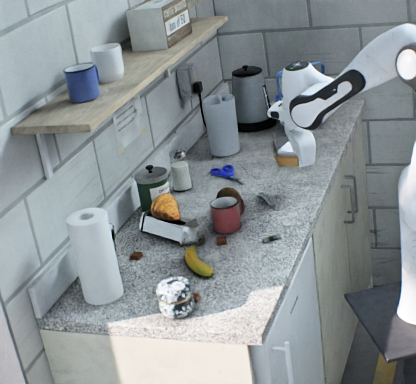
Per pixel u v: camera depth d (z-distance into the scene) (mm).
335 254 2724
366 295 2192
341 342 2854
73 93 2004
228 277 2066
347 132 2904
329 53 3216
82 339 1993
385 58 1927
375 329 2036
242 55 3342
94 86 2009
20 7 1950
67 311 2026
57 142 2132
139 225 2378
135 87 2070
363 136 3320
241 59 3351
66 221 1978
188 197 2578
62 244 2158
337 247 2758
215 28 2653
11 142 1923
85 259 1980
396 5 3044
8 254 1911
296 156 2370
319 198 2422
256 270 2078
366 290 2216
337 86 2015
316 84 2156
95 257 1977
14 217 1937
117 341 1957
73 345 2013
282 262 2095
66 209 2177
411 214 1844
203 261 2167
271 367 1921
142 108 2643
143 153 2651
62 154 2155
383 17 3081
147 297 2034
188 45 2423
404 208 1867
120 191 2470
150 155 2707
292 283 2114
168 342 1905
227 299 1967
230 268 2108
